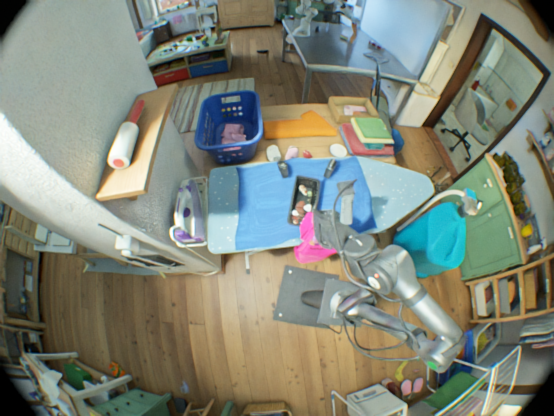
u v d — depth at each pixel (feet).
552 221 1.542
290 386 3.638
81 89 0.777
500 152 3.715
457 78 4.833
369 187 2.721
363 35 6.890
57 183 0.747
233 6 10.649
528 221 2.358
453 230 3.358
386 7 4.876
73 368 2.174
